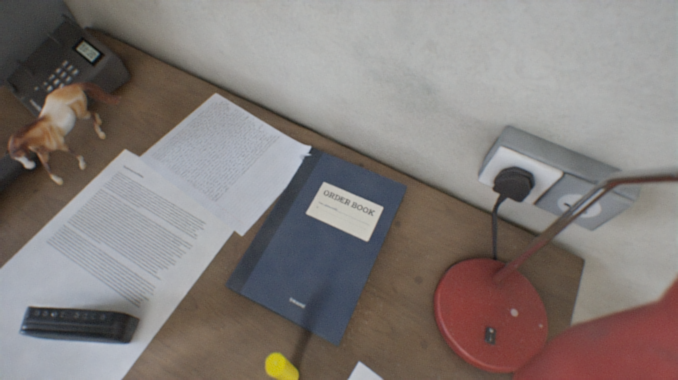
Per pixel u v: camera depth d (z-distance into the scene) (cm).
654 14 33.8
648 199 49.2
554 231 43.7
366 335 56.4
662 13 33.5
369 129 68.7
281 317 57.7
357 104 65.0
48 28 91.9
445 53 48.1
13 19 84.6
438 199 68.3
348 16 51.6
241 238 64.4
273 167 71.7
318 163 70.1
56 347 55.5
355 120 68.8
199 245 63.7
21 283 60.3
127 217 66.3
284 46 63.2
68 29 81.8
